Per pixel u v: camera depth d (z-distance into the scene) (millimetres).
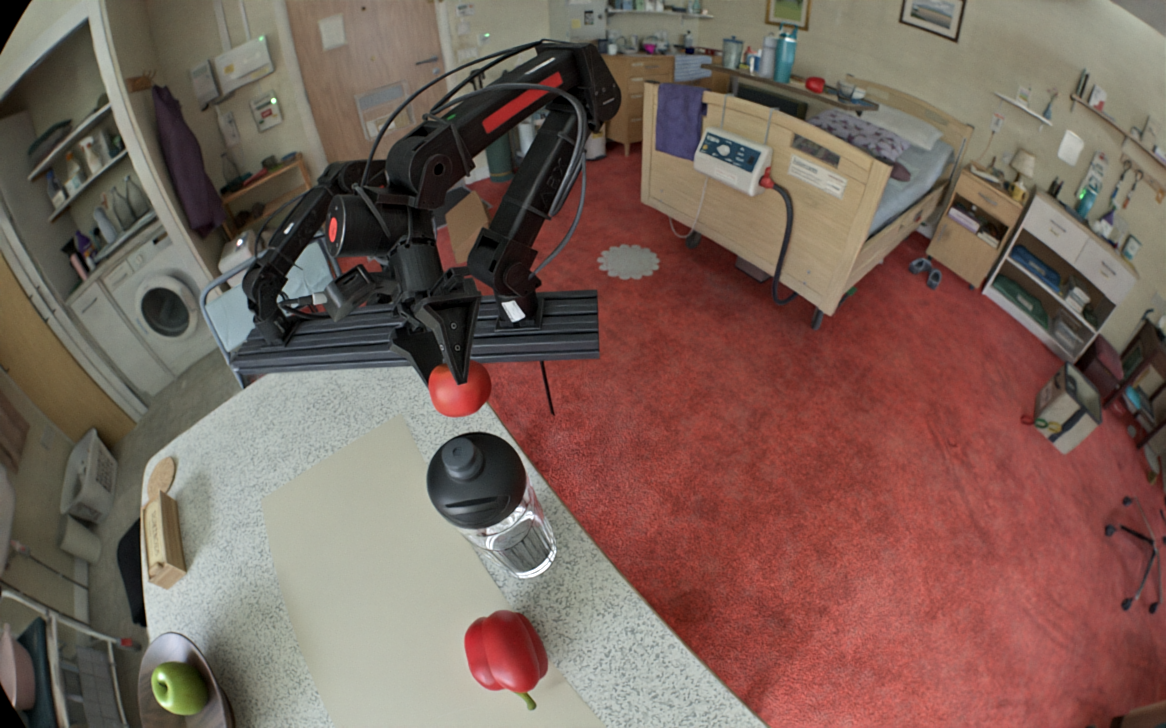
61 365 730
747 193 1234
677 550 1112
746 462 1299
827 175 1055
